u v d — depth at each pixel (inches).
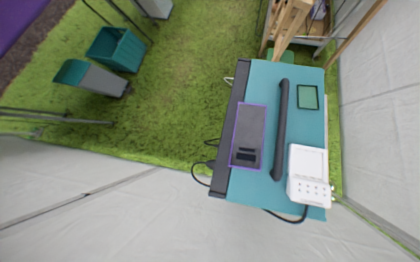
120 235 12.26
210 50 46.86
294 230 17.17
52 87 42.55
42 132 38.67
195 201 19.65
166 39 48.29
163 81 42.73
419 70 19.51
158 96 41.65
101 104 40.22
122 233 12.50
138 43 43.49
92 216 13.85
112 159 30.66
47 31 50.16
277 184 7.96
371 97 26.59
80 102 41.11
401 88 21.49
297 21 13.81
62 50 47.04
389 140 22.02
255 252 12.97
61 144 37.56
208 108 40.32
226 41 47.99
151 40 46.58
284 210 7.55
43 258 9.48
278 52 18.72
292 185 7.15
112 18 51.53
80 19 52.10
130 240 11.93
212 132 37.42
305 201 6.87
